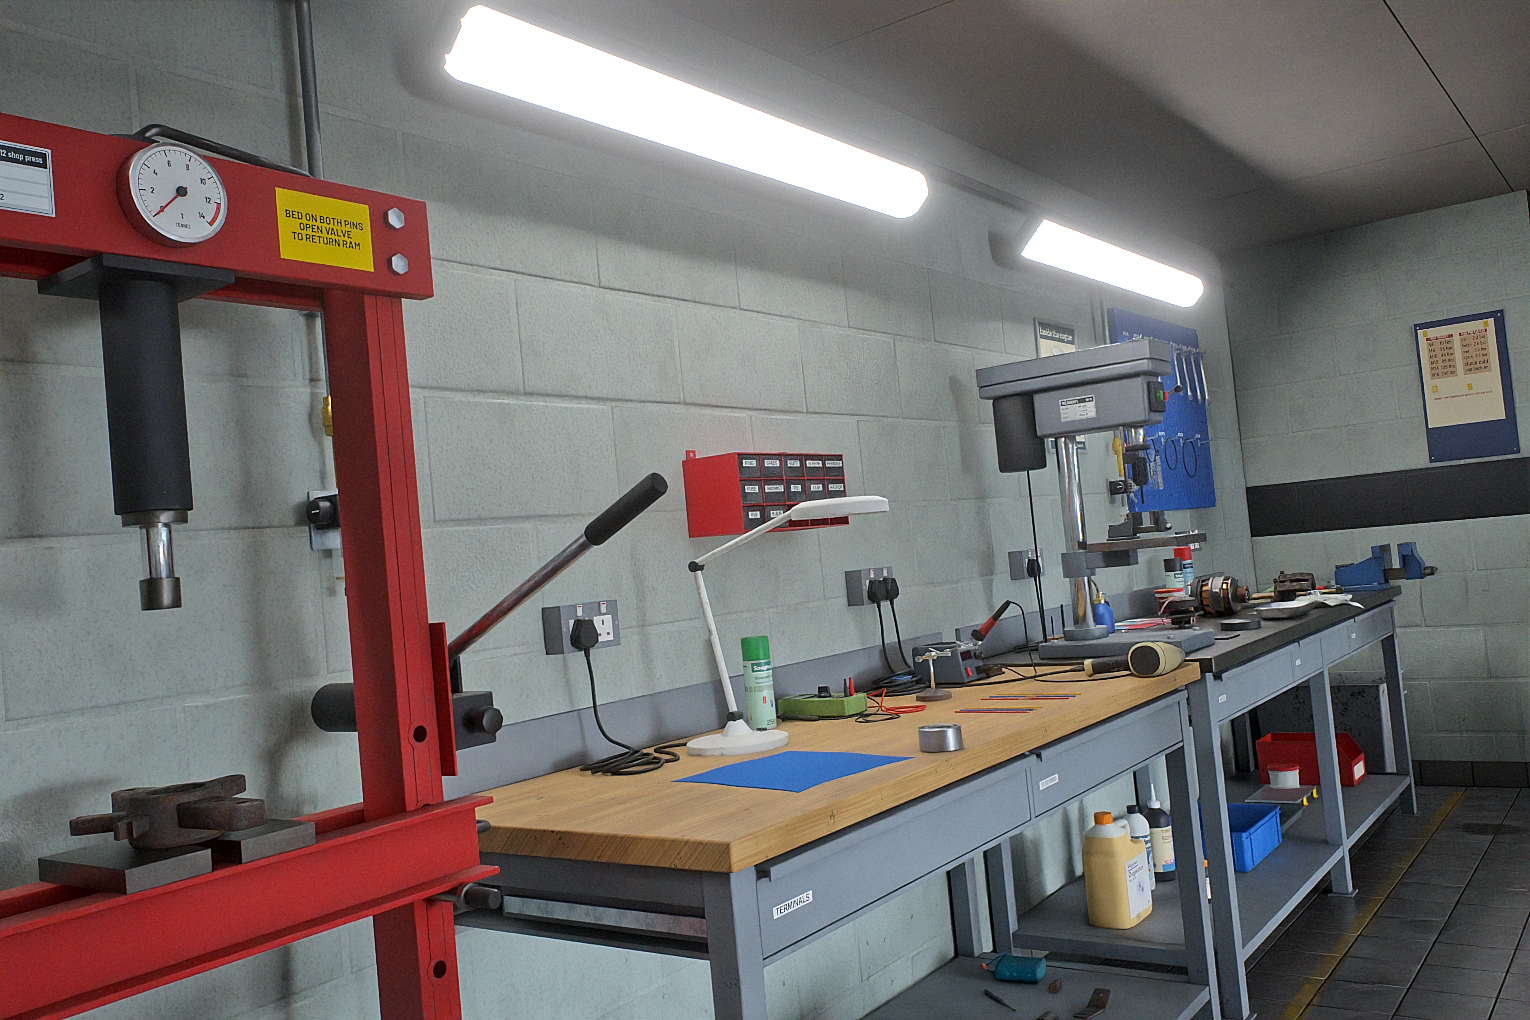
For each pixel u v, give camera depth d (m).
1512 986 3.174
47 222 1.295
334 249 1.569
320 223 1.556
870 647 3.129
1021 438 3.524
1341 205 5.182
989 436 3.807
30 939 1.231
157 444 1.401
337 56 2.055
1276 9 3.087
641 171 2.636
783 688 2.821
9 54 1.644
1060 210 4.431
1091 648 3.348
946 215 3.729
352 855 1.523
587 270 2.475
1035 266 4.209
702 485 2.613
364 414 1.638
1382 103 3.899
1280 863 3.898
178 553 1.757
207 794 1.399
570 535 2.365
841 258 3.237
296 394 1.931
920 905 3.222
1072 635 3.450
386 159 2.113
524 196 2.359
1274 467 5.806
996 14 2.957
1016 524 3.895
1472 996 3.135
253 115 1.921
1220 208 5.035
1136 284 4.499
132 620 1.696
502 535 2.232
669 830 1.662
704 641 2.645
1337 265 5.629
